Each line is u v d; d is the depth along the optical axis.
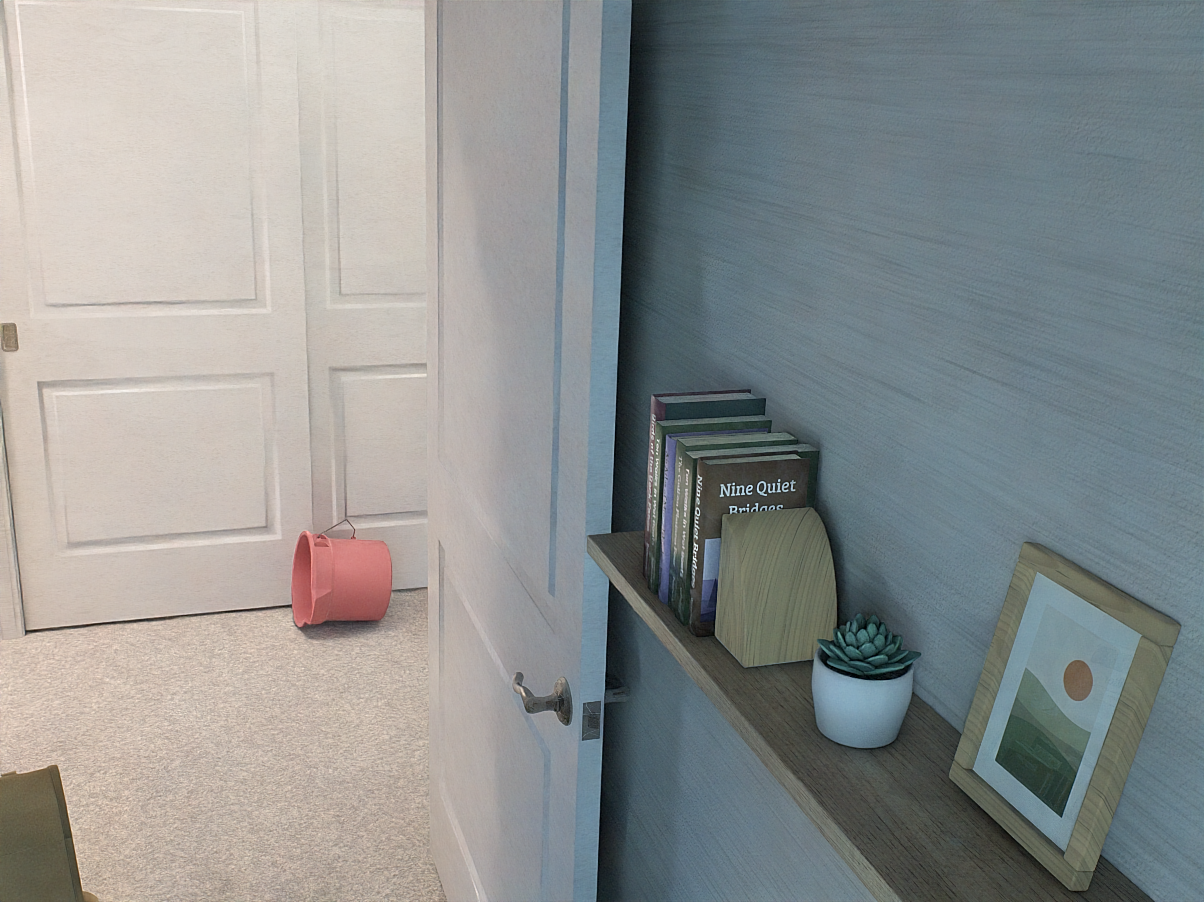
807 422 1.307
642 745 1.867
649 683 1.821
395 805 3.088
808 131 1.266
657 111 1.654
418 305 4.033
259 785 3.150
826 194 1.239
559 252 1.643
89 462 3.815
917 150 1.084
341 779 3.189
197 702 3.536
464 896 2.526
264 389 3.923
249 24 3.606
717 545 1.208
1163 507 0.834
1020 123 0.950
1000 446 0.998
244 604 4.097
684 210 1.587
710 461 1.201
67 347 3.697
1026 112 0.943
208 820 3.000
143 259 3.695
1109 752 0.847
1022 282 0.960
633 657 1.881
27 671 3.672
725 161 1.460
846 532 1.243
